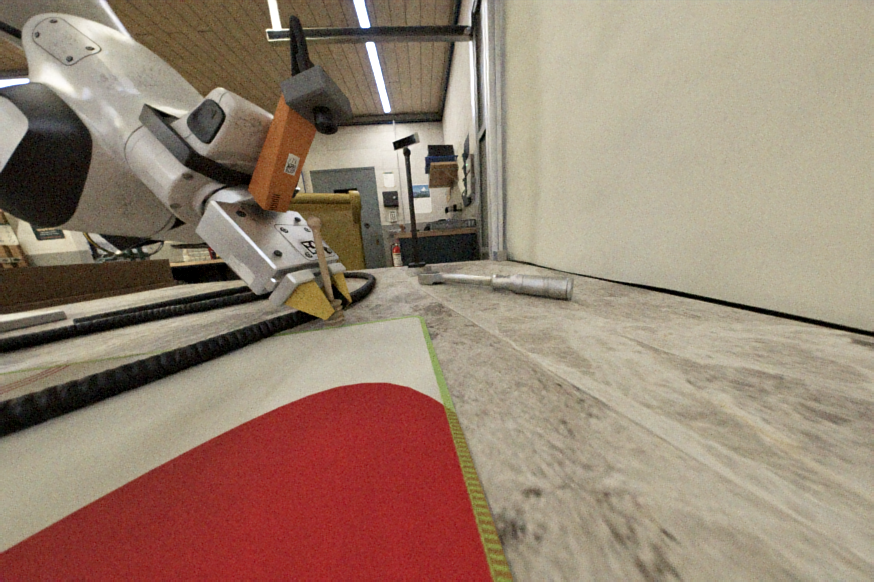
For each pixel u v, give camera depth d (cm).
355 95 212.7
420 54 171.5
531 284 22.6
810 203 12.9
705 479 5.2
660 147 21.3
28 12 15.6
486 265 55.0
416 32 102.6
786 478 5.1
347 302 19.6
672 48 19.3
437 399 8.6
